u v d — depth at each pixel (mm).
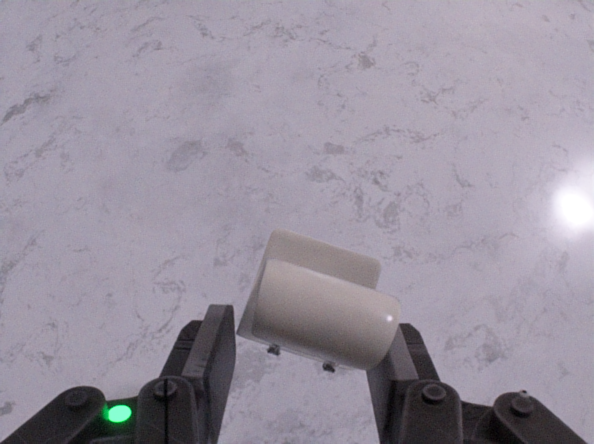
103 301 223
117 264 232
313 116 270
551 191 245
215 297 223
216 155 260
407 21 308
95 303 222
